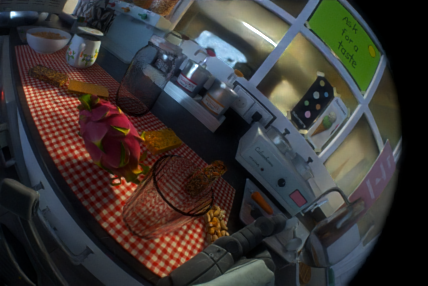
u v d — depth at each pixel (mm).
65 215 196
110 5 593
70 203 146
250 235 105
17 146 282
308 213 596
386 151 232
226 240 102
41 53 301
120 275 186
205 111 542
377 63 225
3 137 600
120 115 184
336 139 505
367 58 271
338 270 510
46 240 563
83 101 155
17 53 234
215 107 538
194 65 519
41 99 214
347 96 1922
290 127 624
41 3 400
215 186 329
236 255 91
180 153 347
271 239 286
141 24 663
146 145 302
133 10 553
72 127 224
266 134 484
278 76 2532
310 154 599
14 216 500
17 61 220
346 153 1714
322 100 520
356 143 1518
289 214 444
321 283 220
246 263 81
